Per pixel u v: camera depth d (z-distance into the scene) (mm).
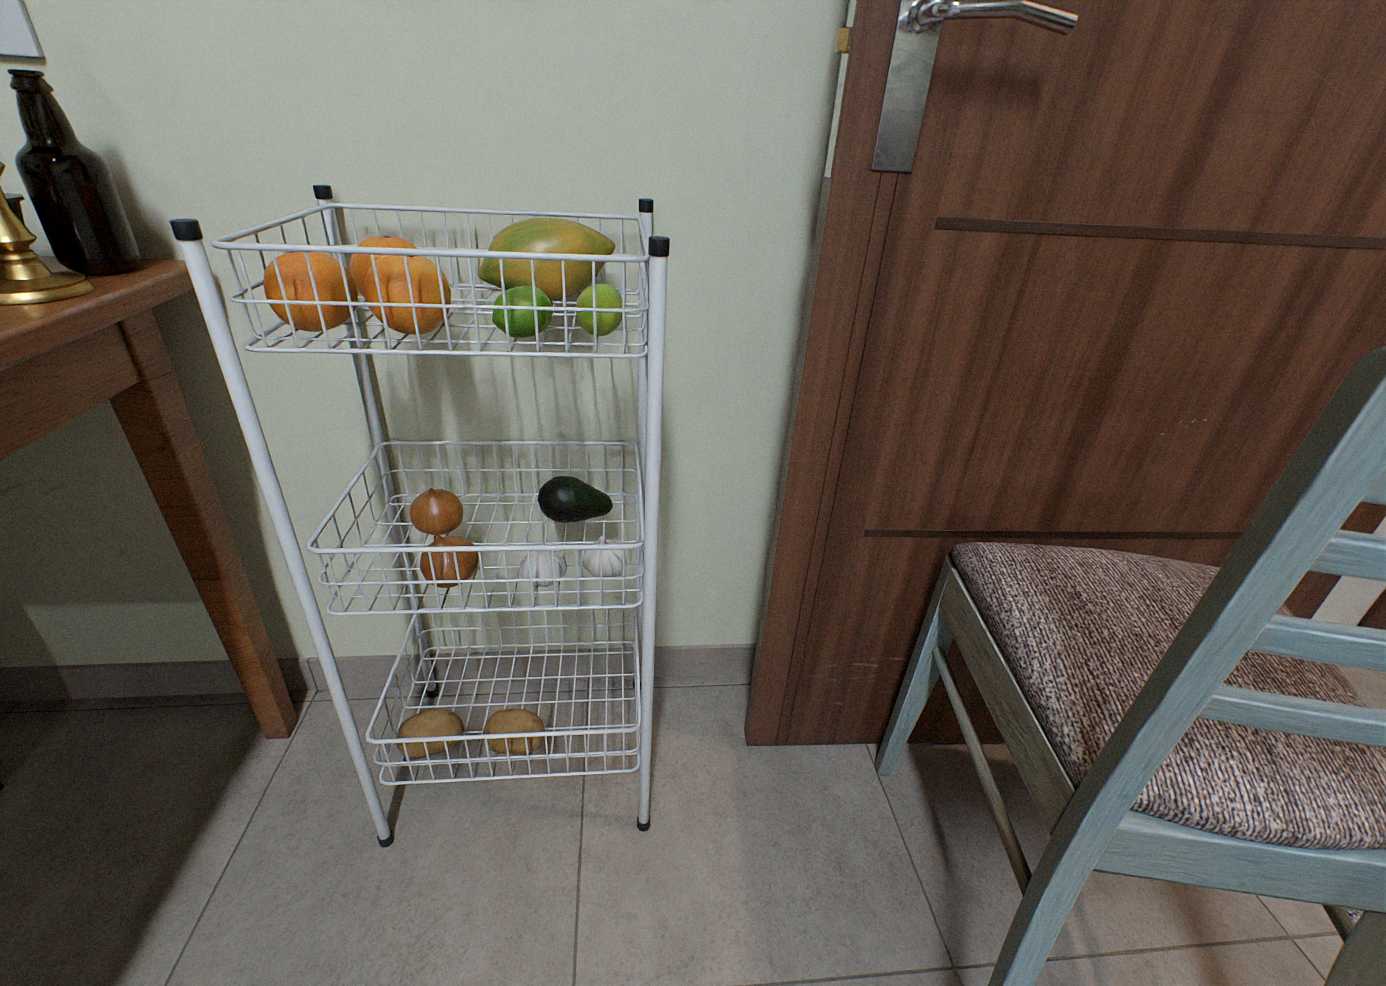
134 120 715
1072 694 623
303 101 721
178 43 685
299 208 775
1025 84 616
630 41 721
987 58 603
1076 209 678
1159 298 734
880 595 940
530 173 779
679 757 1082
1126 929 881
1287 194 683
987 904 901
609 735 1113
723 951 833
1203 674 434
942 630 887
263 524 991
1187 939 874
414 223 795
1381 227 707
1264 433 836
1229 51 612
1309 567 374
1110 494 871
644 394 902
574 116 753
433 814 973
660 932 849
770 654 988
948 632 887
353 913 850
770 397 963
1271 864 550
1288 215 694
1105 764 525
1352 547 374
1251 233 701
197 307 821
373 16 688
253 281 812
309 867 898
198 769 1018
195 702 1129
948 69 606
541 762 1060
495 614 1127
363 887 879
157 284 694
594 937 840
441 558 741
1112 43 603
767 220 833
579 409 943
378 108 731
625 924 855
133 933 817
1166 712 461
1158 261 712
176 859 898
